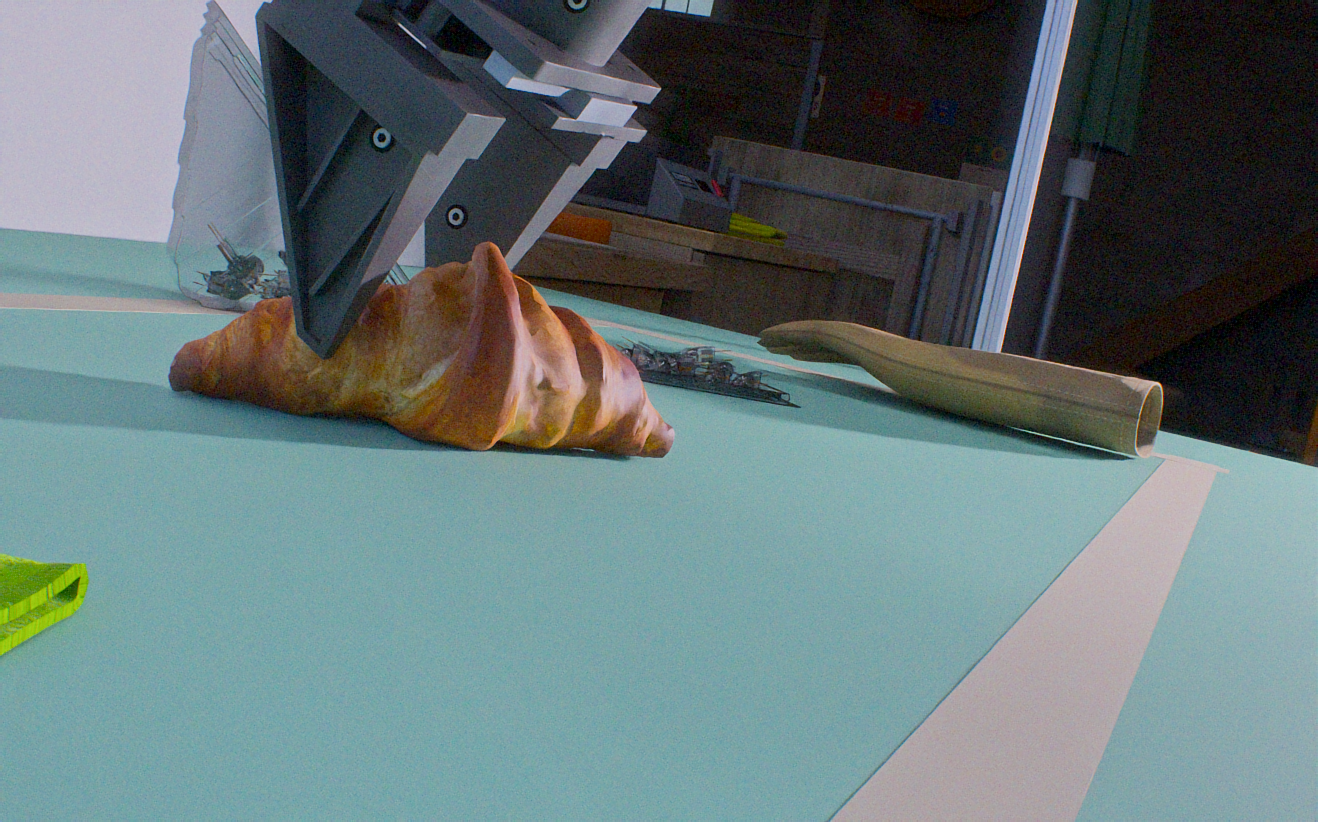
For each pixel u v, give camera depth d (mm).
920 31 10048
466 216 517
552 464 475
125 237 974
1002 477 682
